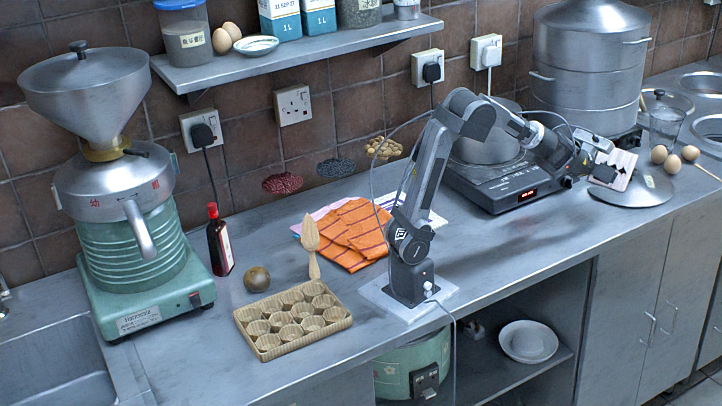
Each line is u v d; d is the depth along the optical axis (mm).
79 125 1181
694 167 1788
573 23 1716
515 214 1650
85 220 1254
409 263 1322
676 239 1725
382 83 1803
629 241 1617
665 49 2335
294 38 1484
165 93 1517
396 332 1317
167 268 1371
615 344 1797
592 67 1721
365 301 1404
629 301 1738
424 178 1269
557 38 1733
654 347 1921
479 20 1874
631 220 1594
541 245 1532
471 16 1854
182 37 1335
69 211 1263
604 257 1591
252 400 1190
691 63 2433
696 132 1944
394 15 1573
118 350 1324
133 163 1266
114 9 1388
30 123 1398
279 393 1212
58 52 1368
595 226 1582
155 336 1353
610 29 1678
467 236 1583
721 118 2032
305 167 1791
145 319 1336
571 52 1723
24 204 1463
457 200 1724
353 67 1735
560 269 1486
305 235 1412
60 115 1143
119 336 1325
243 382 1229
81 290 1501
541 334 1814
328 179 1846
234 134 1646
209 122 1557
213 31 1511
